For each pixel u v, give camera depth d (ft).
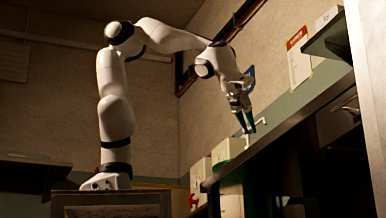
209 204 7.185
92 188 6.176
